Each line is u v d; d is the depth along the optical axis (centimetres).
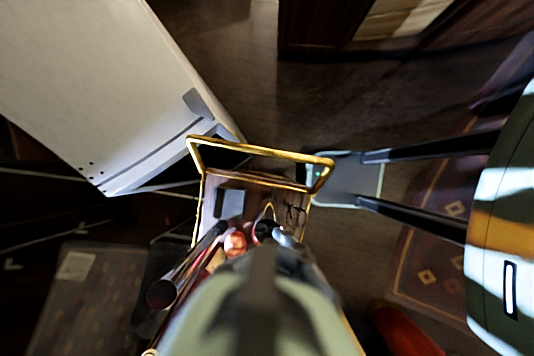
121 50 37.9
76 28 38.2
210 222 48.6
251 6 109.6
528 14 89.3
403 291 127.8
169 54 37.0
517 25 92.2
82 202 141.7
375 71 108.1
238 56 113.7
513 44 104.4
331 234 127.0
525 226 28.2
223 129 43.1
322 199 97.2
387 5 84.0
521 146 28.5
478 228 31.5
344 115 112.7
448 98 108.1
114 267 148.4
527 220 28.0
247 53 112.9
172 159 42.0
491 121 108.5
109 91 39.4
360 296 132.3
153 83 38.2
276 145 120.1
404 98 109.0
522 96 29.5
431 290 125.7
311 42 94.2
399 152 68.6
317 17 83.2
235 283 6.2
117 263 147.7
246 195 46.1
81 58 38.9
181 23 114.9
